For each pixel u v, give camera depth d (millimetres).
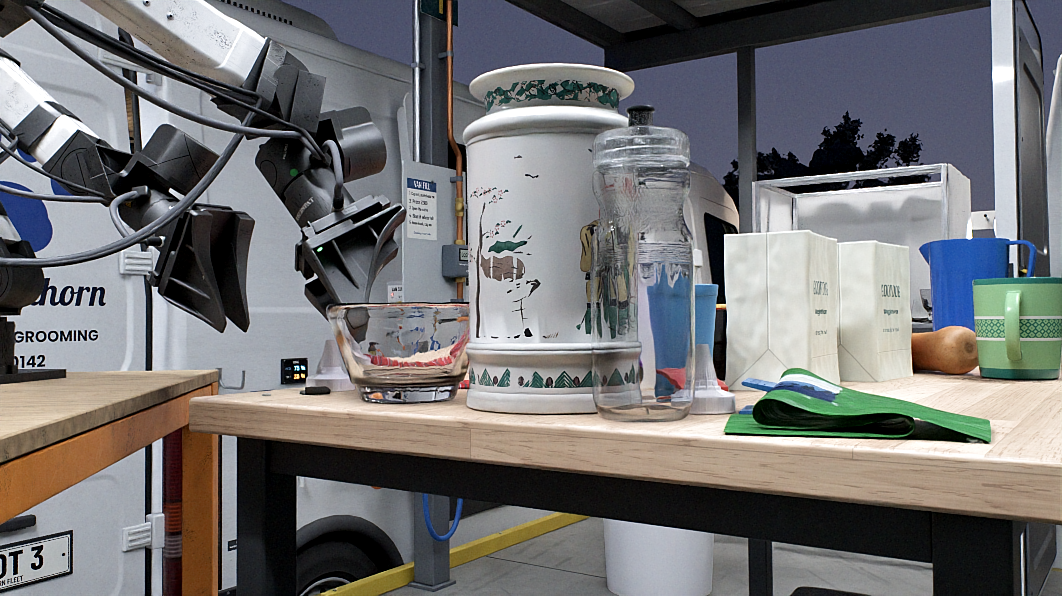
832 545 531
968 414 639
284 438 750
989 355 982
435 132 3120
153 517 2657
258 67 811
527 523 3789
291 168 839
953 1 5019
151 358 2759
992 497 451
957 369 1045
